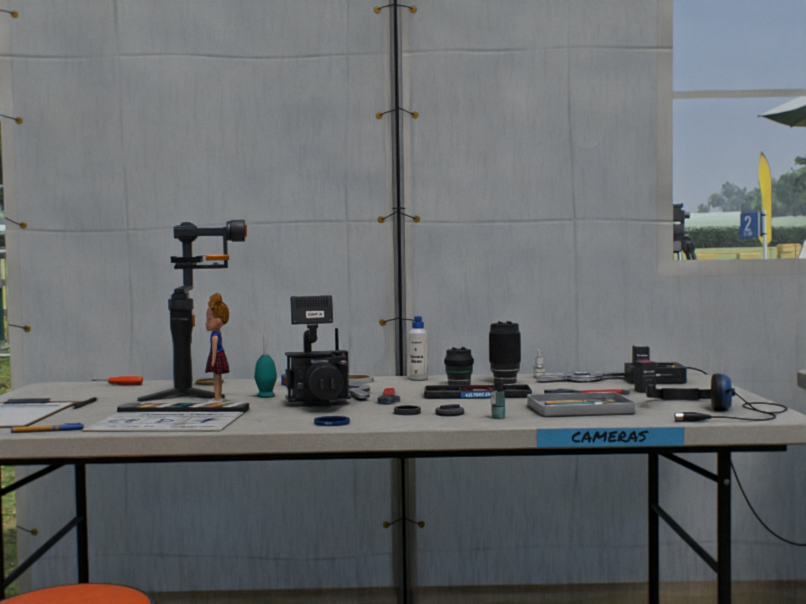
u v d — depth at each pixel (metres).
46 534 2.747
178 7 2.673
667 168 2.708
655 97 2.696
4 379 8.201
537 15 2.685
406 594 2.733
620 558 2.766
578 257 2.716
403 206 2.702
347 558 2.760
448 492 2.752
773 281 2.728
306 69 2.683
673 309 2.730
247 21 2.678
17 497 2.739
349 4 2.671
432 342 2.728
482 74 2.688
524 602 2.769
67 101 2.686
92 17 2.665
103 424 1.960
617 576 2.769
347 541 2.757
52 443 1.877
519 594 2.768
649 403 2.132
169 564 2.756
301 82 2.685
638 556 2.766
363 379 2.505
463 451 1.945
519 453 1.947
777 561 2.771
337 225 2.709
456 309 2.723
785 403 2.747
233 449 1.881
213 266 2.331
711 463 2.754
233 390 2.424
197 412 2.081
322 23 2.674
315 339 2.106
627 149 2.706
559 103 2.697
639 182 2.709
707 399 2.173
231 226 2.326
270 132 2.691
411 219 2.709
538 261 2.717
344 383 2.153
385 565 2.761
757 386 2.744
